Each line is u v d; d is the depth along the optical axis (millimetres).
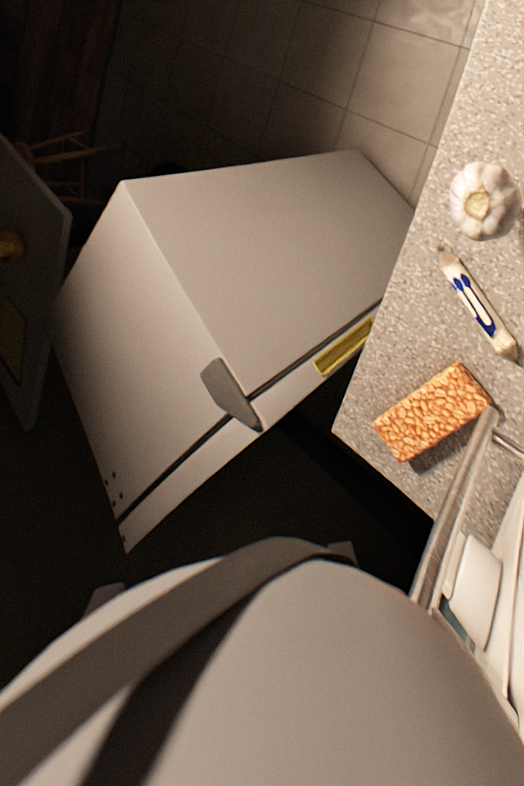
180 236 749
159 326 690
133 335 728
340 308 830
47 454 1143
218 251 773
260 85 1729
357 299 878
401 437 390
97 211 2301
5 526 989
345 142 1510
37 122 2762
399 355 414
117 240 765
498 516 351
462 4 1329
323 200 1103
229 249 792
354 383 437
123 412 734
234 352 626
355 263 971
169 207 788
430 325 400
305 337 725
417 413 384
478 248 384
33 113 2804
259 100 1726
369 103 1473
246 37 1787
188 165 1920
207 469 614
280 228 924
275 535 1118
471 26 1310
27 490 1058
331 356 737
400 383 410
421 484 389
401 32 1430
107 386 765
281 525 1145
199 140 1893
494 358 366
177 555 1022
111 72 2301
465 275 381
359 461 1379
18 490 1053
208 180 912
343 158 1347
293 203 1021
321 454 1385
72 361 836
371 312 869
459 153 401
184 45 1989
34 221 1191
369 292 917
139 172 2111
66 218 1100
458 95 406
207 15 1922
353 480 1323
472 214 323
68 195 2484
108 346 768
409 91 1401
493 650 233
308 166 1192
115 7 2327
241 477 1240
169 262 691
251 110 1745
